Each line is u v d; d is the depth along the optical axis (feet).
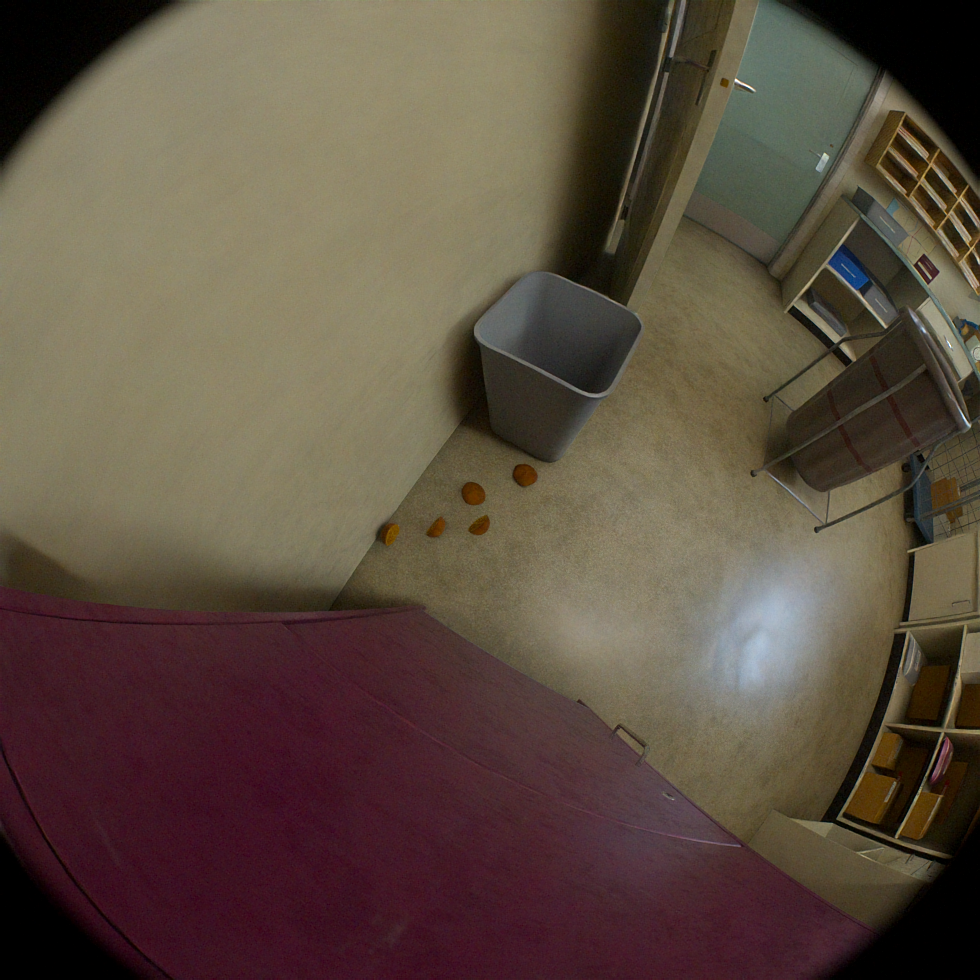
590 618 2.881
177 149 0.259
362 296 1.294
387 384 1.913
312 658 0.657
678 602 2.901
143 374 0.614
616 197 3.259
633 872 0.339
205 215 0.489
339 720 0.495
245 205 0.572
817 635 2.691
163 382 0.697
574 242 3.099
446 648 1.729
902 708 1.764
